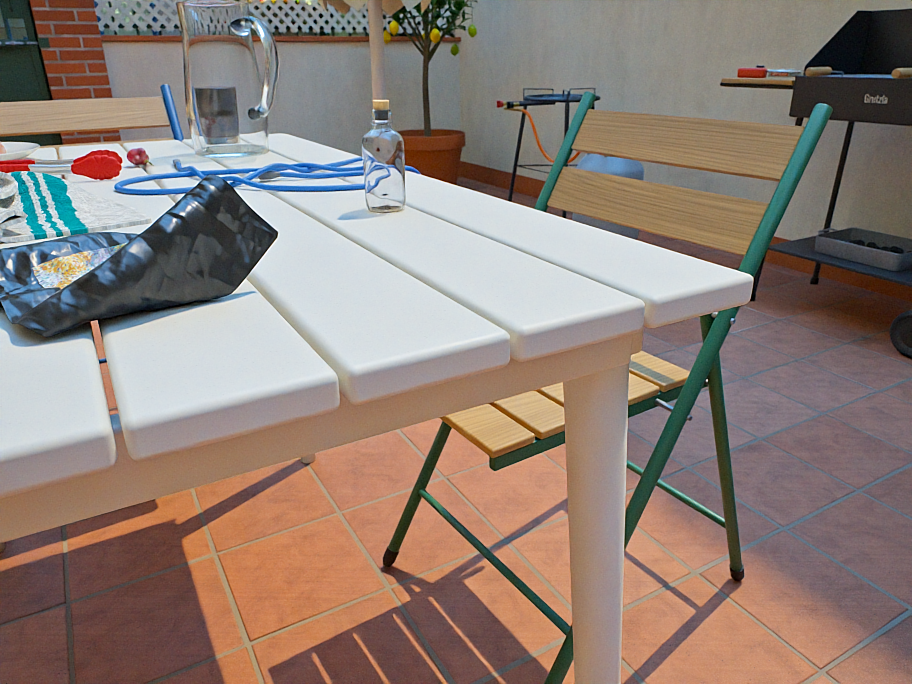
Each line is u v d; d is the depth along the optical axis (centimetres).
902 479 148.1
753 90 291.3
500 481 148.7
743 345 216.7
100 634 110.2
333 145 464.1
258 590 118.9
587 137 112.5
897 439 163.5
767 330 228.2
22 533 31.4
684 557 126.0
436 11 386.2
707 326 88.6
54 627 111.5
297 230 58.8
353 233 57.7
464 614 113.5
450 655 105.8
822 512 137.9
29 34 367.4
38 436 27.1
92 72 377.4
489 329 37.2
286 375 32.1
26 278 44.4
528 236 56.2
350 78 454.4
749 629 110.0
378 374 33.5
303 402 31.9
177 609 115.0
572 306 40.5
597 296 42.1
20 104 147.1
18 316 37.8
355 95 460.0
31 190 63.1
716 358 91.5
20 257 45.0
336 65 447.0
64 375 32.3
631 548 128.2
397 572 122.9
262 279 46.1
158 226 38.4
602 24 360.1
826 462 154.5
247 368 32.8
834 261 227.8
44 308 35.8
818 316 239.7
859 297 258.4
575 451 53.4
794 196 284.8
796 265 289.6
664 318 42.7
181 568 124.2
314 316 39.3
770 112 286.5
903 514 137.2
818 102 219.2
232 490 146.5
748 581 119.9
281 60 429.0
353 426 38.6
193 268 40.0
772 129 87.7
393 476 150.9
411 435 166.9
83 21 367.6
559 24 389.4
